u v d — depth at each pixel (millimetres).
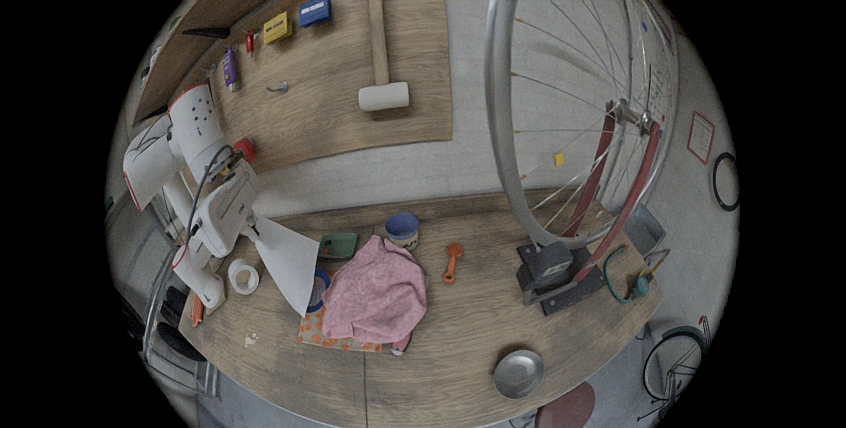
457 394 232
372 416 192
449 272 444
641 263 330
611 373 440
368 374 271
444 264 487
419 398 231
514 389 213
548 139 488
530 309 355
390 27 270
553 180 591
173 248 530
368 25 259
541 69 346
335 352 304
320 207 581
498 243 523
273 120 359
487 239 539
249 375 187
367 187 554
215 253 136
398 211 592
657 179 632
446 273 443
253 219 246
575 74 335
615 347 188
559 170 564
